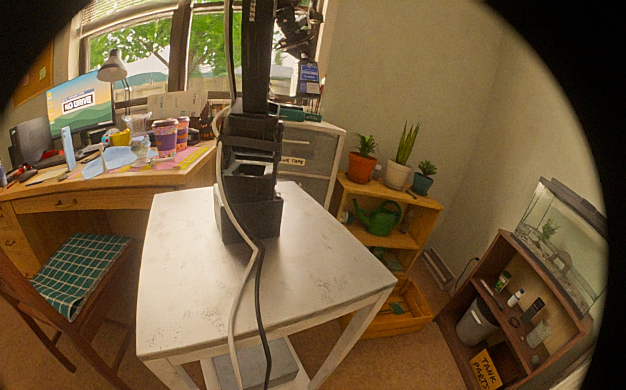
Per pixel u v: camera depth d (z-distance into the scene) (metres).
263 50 0.168
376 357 0.934
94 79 0.544
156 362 0.188
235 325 0.220
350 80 0.860
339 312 0.286
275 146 0.278
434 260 1.504
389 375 0.859
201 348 0.202
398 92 0.886
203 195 0.447
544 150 0.536
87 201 0.488
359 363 0.905
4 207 0.394
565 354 0.393
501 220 0.915
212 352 0.219
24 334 0.577
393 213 1.288
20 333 0.565
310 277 0.292
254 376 0.589
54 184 0.398
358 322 0.378
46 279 0.447
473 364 0.797
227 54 0.198
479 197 1.083
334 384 0.818
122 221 1.223
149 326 0.197
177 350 0.188
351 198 1.290
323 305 0.257
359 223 1.322
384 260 1.442
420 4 0.507
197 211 0.391
